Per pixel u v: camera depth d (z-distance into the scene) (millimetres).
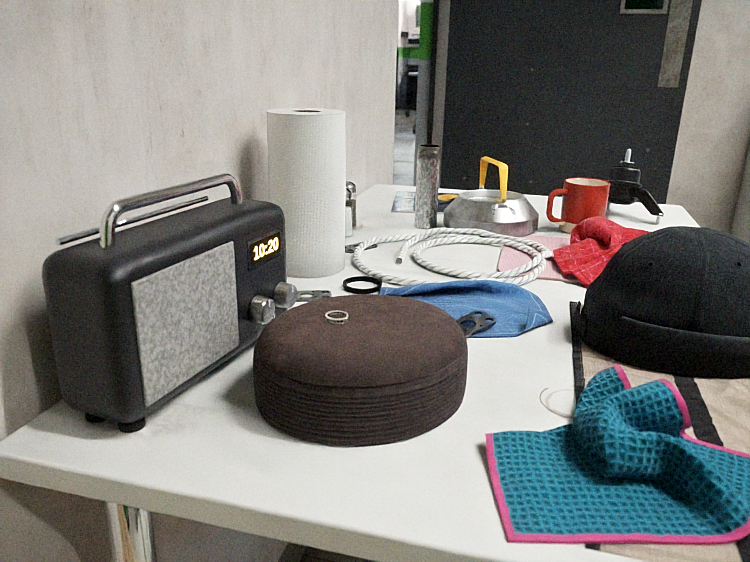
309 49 1105
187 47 739
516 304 822
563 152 2488
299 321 563
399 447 517
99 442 515
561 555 408
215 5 789
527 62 2419
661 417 504
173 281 520
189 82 751
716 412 576
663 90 2327
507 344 708
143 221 692
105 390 500
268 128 865
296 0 1028
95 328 483
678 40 2262
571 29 2343
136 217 572
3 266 515
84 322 486
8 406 536
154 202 543
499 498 454
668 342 632
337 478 478
